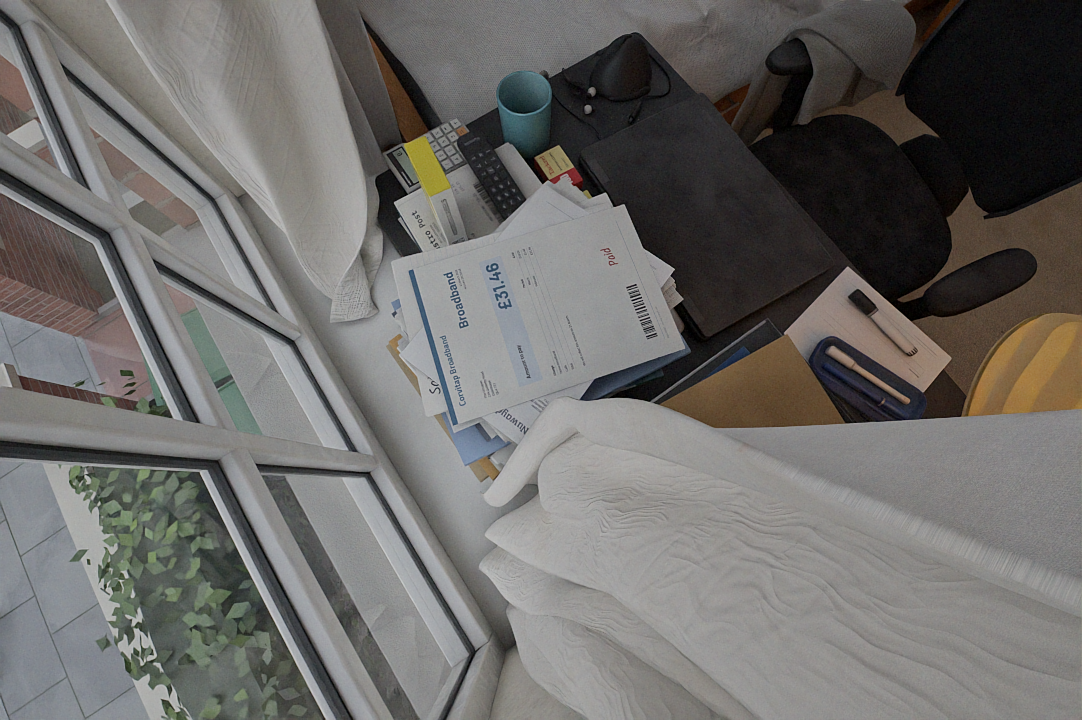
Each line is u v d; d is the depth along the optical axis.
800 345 0.750
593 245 0.641
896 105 1.733
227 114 0.577
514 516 0.682
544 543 0.579
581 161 0.812
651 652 0.285
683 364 0.744
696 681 0.244
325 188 0.745
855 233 1.114
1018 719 0.103
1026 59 0.882
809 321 0.759
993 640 0.116
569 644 0.341
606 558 0.331
